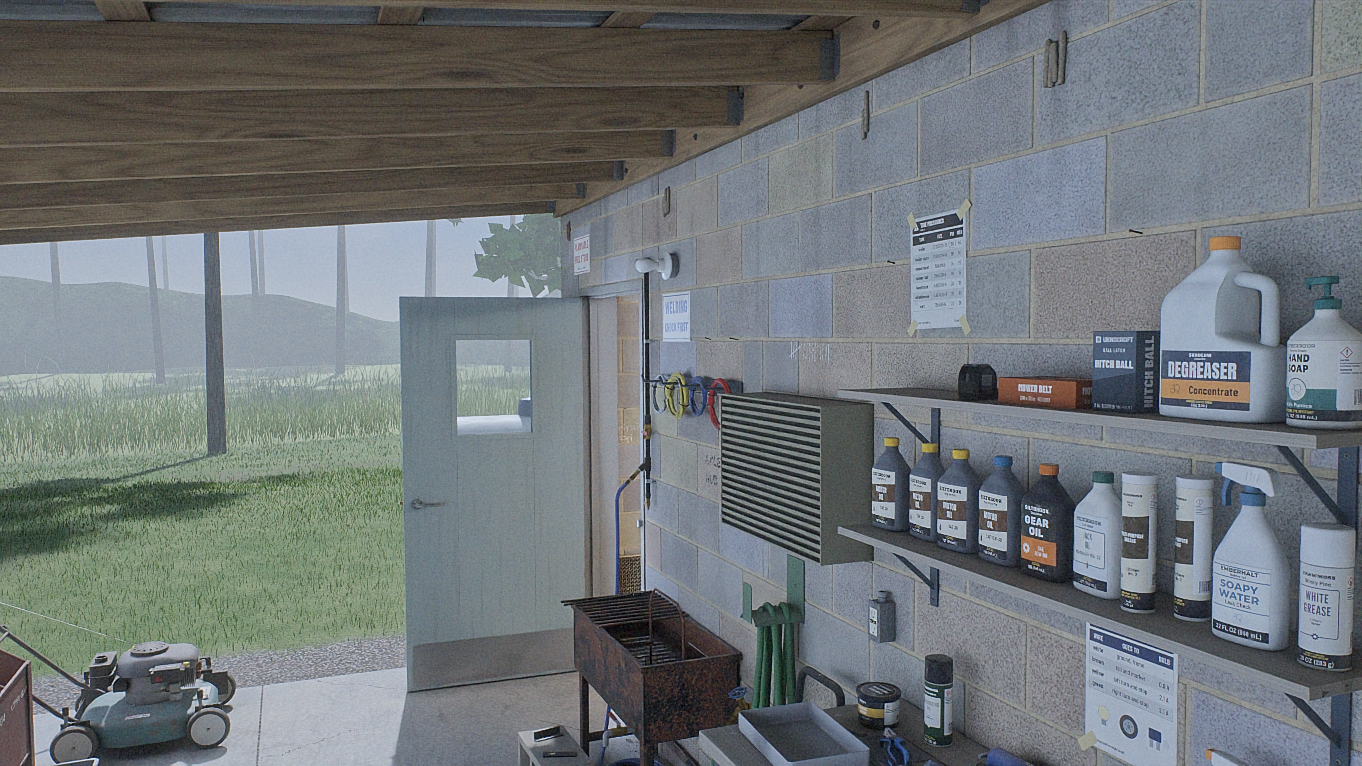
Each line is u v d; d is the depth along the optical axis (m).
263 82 2.176
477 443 5.044
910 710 2.461
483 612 5.094
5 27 1.992
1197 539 1.587
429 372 4.945
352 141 3.407
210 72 2.136
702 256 3.701
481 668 5.103
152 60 2.093
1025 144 2.078
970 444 2.270
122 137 2.612
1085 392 1.739
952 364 2.325
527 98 3.014
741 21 2.637
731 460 3.129
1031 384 1.830
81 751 4.141
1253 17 1.584
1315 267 1.499
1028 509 1.892
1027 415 1.779
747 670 3.422
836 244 2.799
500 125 2.987
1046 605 1.745
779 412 2.836
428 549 4.984
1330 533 1.350
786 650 3.006
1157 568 1.787
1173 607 1.678
